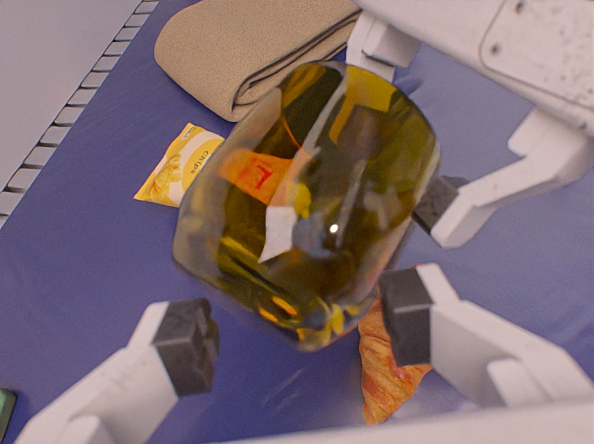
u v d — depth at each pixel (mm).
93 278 421
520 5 86
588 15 77
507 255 349
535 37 85
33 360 383
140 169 498
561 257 339
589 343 301
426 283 88
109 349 374
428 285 88
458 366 80
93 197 487
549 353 65
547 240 350
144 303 393
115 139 539
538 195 375
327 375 324
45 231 472
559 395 58
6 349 395
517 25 87
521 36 87
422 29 107
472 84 468
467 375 79
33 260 451
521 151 94
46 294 422
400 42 132
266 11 553
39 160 548
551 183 97
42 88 569
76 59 619
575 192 369
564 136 87
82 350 378
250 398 326
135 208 464
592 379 288
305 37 497
